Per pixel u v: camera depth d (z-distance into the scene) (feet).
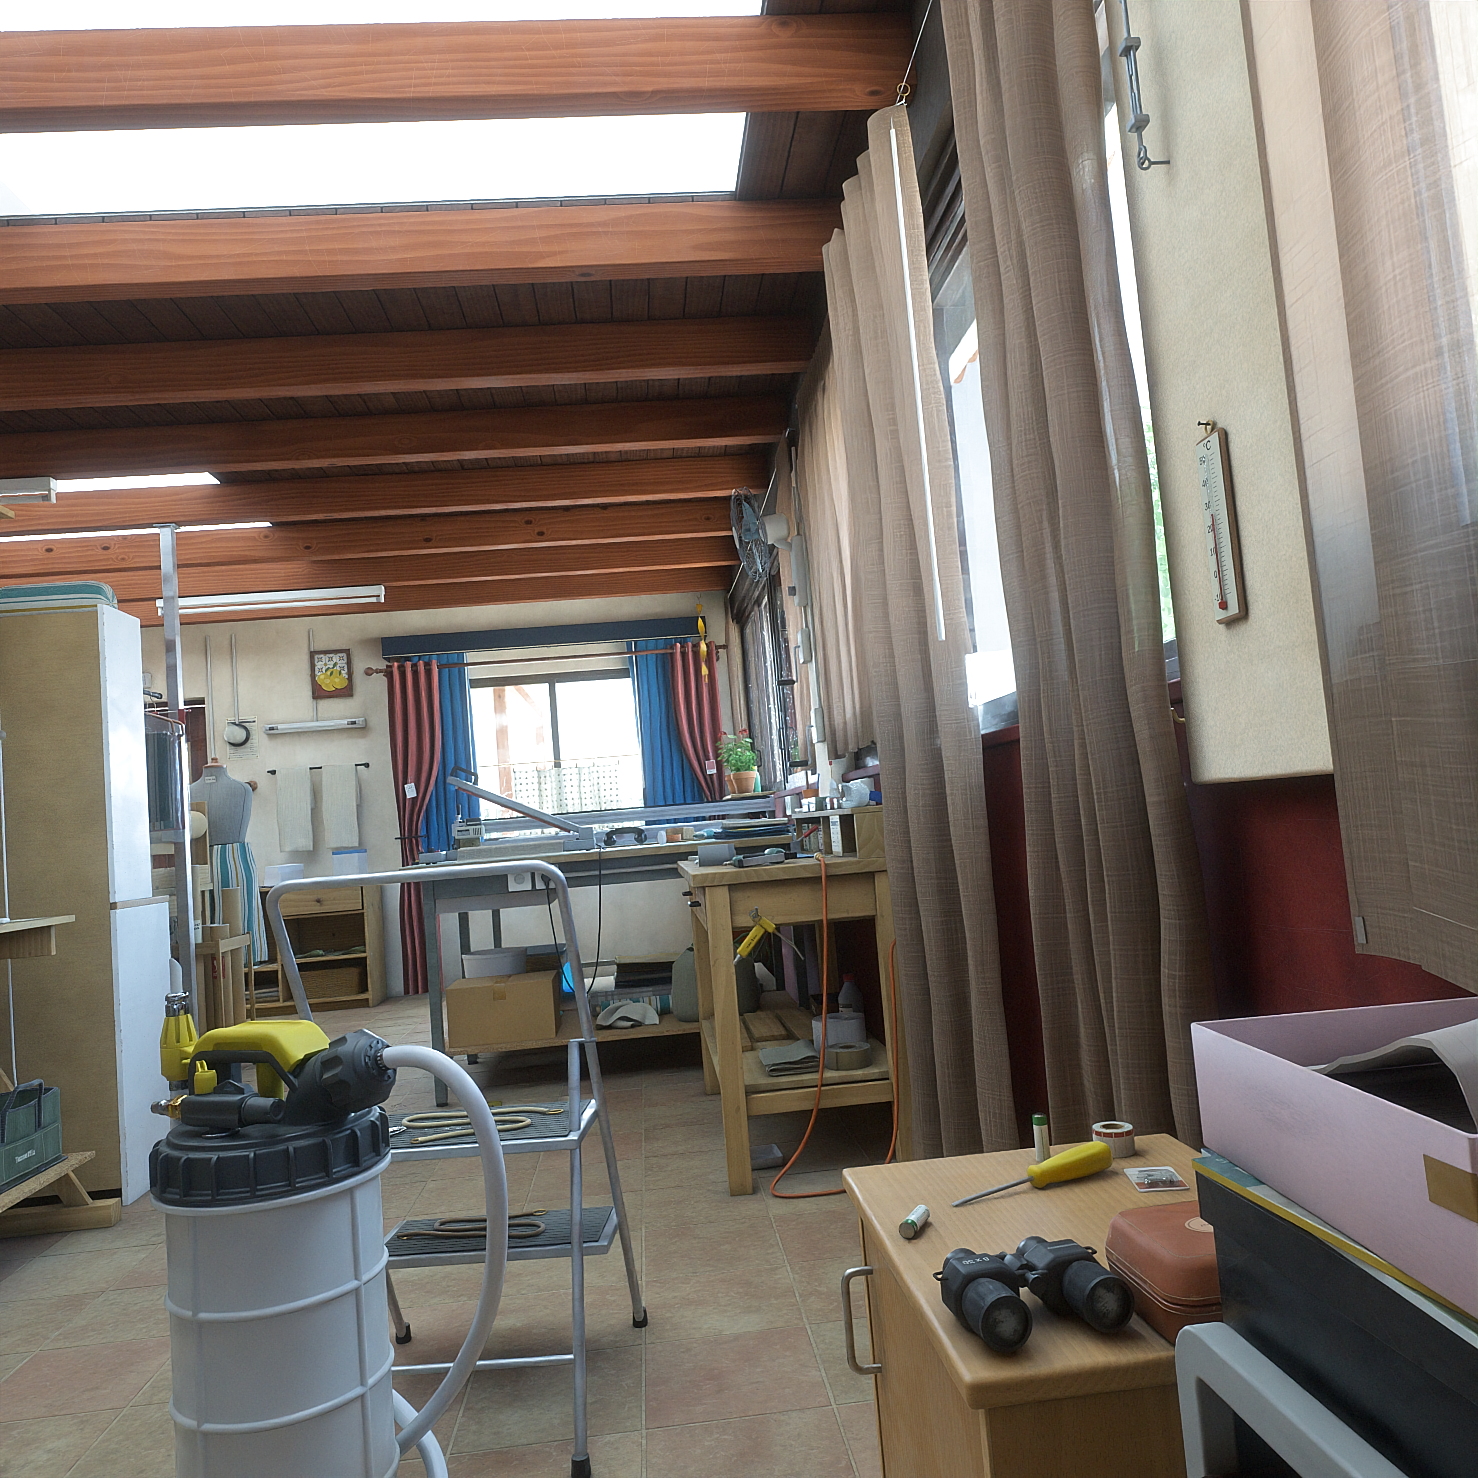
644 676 25.038
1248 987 4.585
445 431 14.635
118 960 10.944
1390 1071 2.282
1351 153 3.080
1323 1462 1.787
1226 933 4.727
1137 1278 2.773
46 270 9.712
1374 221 2.987
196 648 24.863
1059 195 4.913
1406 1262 1.639
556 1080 14.749
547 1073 15.236
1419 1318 1.657
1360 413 3.164
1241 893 4.583
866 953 12.695
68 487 16.647
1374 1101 1.688
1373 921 3.428
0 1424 6.614
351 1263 4.537
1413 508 2.920
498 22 7.760
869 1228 3.683
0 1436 6.470
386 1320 4.755
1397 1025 2.335
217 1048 4.763
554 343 12.421
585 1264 8.340
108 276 9.750
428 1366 5.765
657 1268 8.150
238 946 17.372
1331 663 3.542
